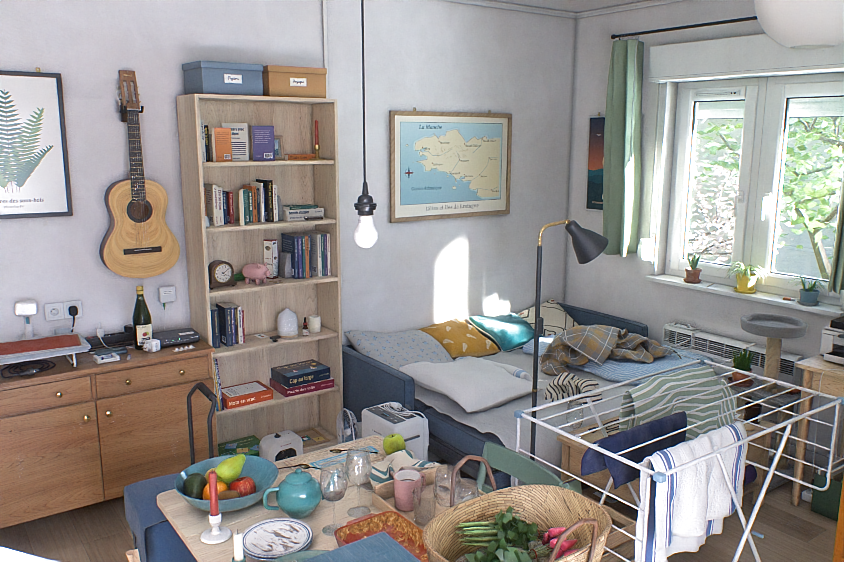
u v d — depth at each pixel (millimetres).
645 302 4947
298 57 4000
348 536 1941
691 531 2150
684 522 2143
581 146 5253
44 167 3361
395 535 1984
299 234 4018
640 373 4073
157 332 3632
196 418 3545
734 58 4114
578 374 4289
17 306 3273
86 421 3222
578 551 1547
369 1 4195
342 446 2555
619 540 2974
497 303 5164
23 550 3239
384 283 4575
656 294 4866
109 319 3646
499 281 5141
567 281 5515
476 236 4950
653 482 2122
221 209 3716
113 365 3267
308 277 4014
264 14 3851
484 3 4653
